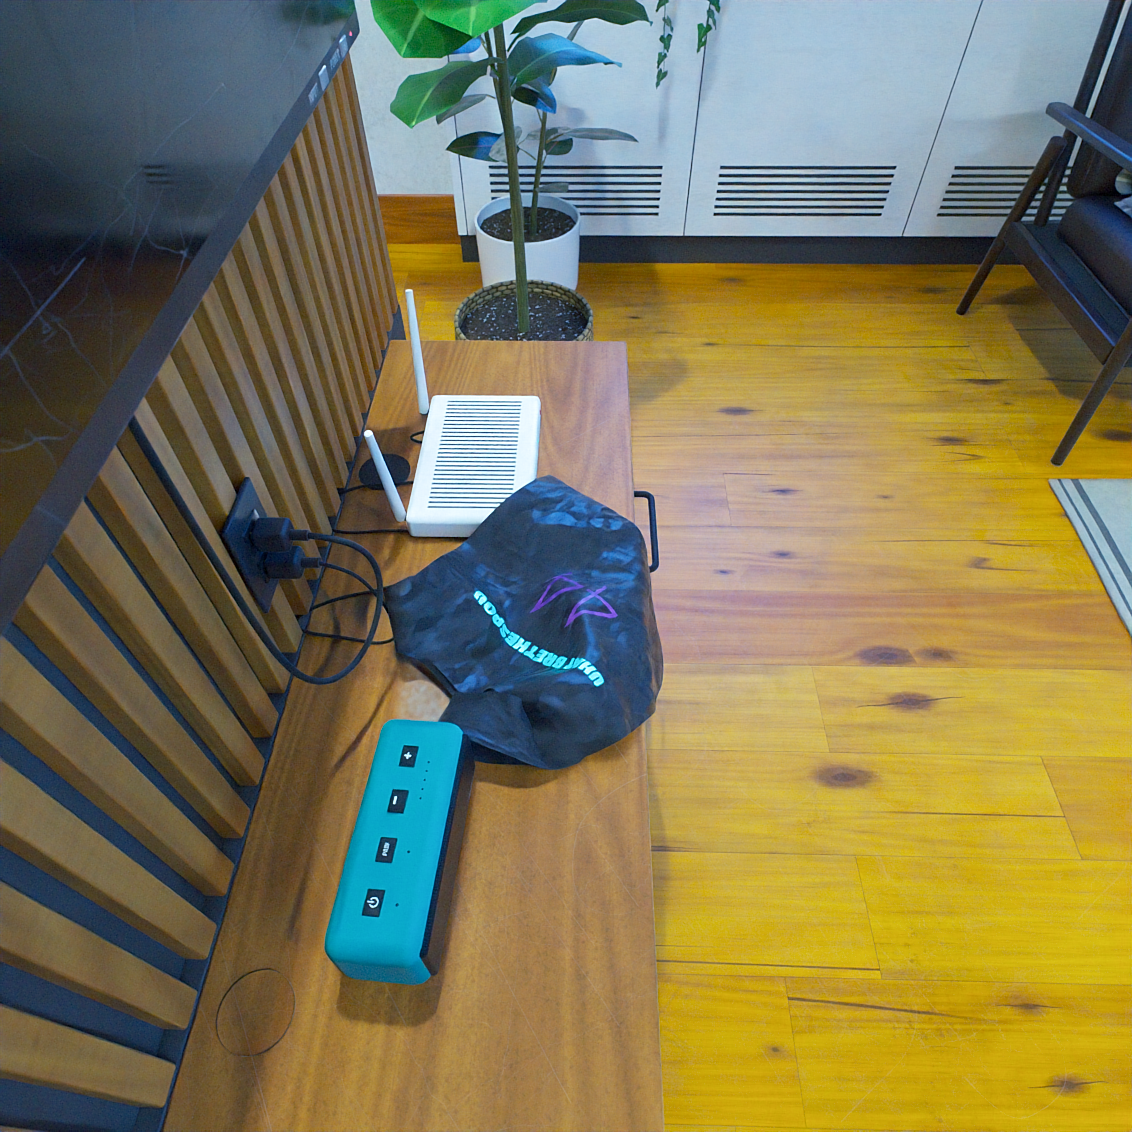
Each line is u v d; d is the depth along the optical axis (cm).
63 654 46.0
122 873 51.2
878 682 142.8
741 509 171.4
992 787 129.6
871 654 146.7
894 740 135.3
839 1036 106.8
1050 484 175.1
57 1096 48.0
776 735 136.1
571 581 86.3
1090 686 141.9
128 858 51.9
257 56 49.0
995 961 112.6
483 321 172.3
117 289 34.7
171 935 57.7
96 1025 51.8
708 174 216.3
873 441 185.5
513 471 94.9
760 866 121.6
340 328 97.3
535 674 75.6
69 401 31.5
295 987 62.1
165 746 56.3
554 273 201.3
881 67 195.0
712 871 121.2
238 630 70.3
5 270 28.0
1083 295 171.2
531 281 177.0
